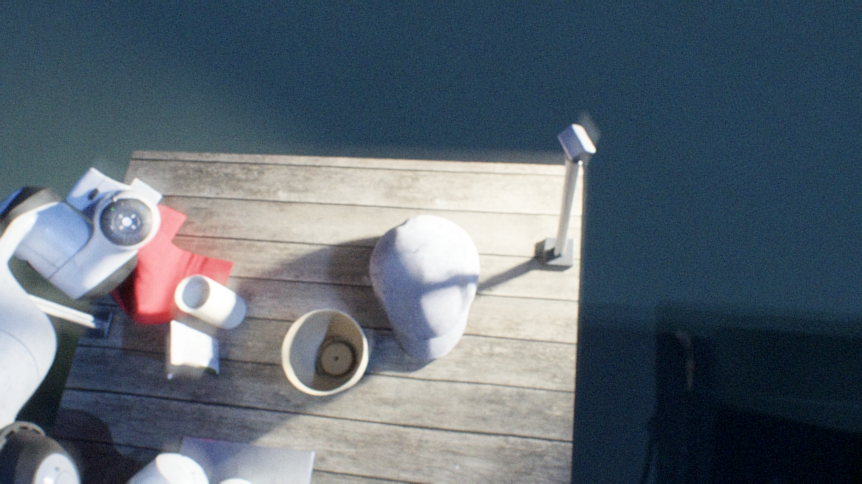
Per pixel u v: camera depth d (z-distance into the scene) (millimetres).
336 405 1247
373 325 1292
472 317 1269
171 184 1473
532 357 1227
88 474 1268
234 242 1399
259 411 1264
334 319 1246
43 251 851
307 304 1327
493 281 1289
